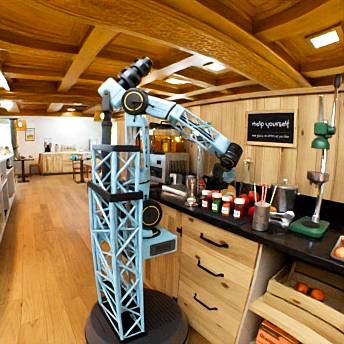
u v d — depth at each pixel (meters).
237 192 1.620
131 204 1.002
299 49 2.617
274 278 0.890
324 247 0.665
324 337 0.662
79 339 1.111
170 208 1.320
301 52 2.679
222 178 0.993
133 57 3.483
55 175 7.803
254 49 2.388
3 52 2.915
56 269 1.877
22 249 2.135
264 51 2.392
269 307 0.848
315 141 0.788
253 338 1.050
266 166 1.413
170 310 1.124
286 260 1.067
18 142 7.238
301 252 0.655
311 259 0.621
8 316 1.211
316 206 0.892
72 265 2.001
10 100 4.825
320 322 0.670
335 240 0.717
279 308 0.815
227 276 0.965
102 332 0.904
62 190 5.354
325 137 0.822
